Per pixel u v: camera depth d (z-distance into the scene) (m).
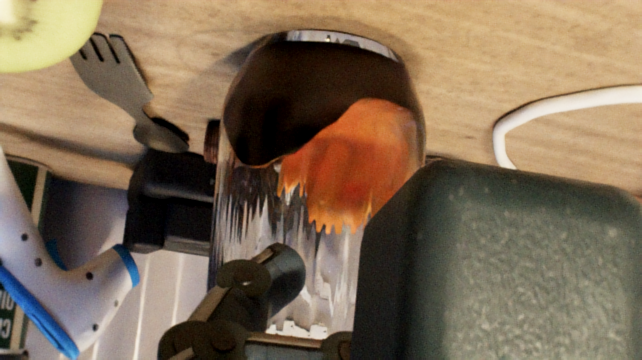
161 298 0.649
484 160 0.367
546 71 0.235
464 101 0.277
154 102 0.334
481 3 0.193
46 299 0.409
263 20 0.224
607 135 0.297
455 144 0.343
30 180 0.536
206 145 0.347
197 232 0.431
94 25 0.153
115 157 0.486
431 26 0.212
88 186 0.640
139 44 0.258
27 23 0.145
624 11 0.185
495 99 0.270
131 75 0.279
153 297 0.642
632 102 0.253
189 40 0.249
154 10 0.226
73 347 0.414
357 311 0.058
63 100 0.351
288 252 0.180
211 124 0.351
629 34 0.198
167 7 0.222
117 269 0.444
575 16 0.192
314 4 0.207
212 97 0.315
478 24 0.206
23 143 0.477
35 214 0.540
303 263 0.183
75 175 0.590
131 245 0.440
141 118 0.340
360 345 0.054
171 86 0.306
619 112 0.266
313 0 0.205
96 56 0.267
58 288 0.415
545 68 0.233
